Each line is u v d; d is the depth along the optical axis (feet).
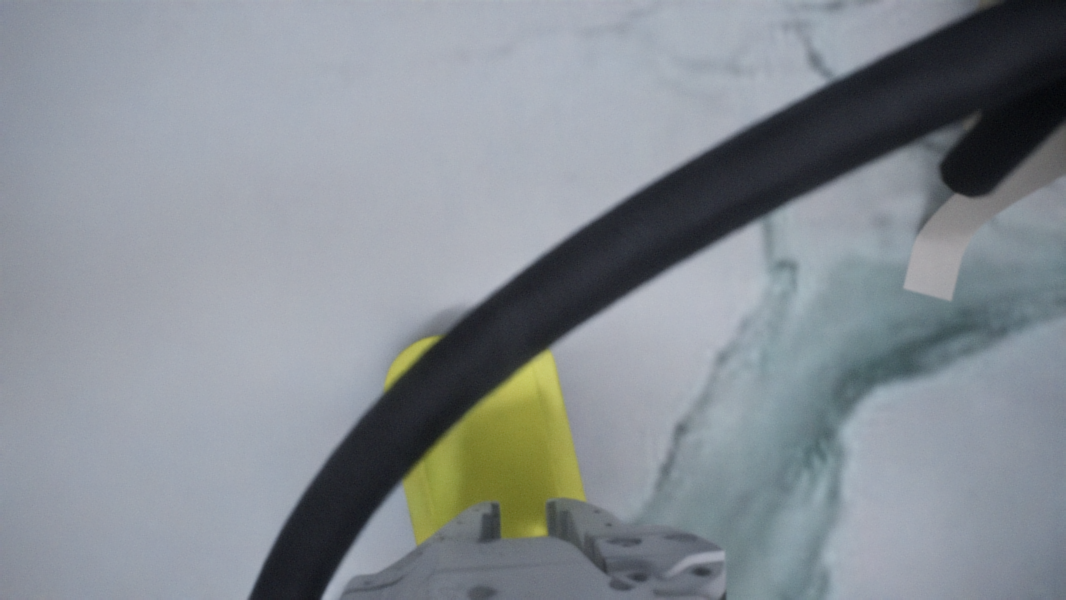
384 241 0.866
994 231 0.893
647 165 0.878
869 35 0.889
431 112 0.869
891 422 0.886
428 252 0.868
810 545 0.882
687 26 0.881
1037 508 0.892
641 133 0.878
